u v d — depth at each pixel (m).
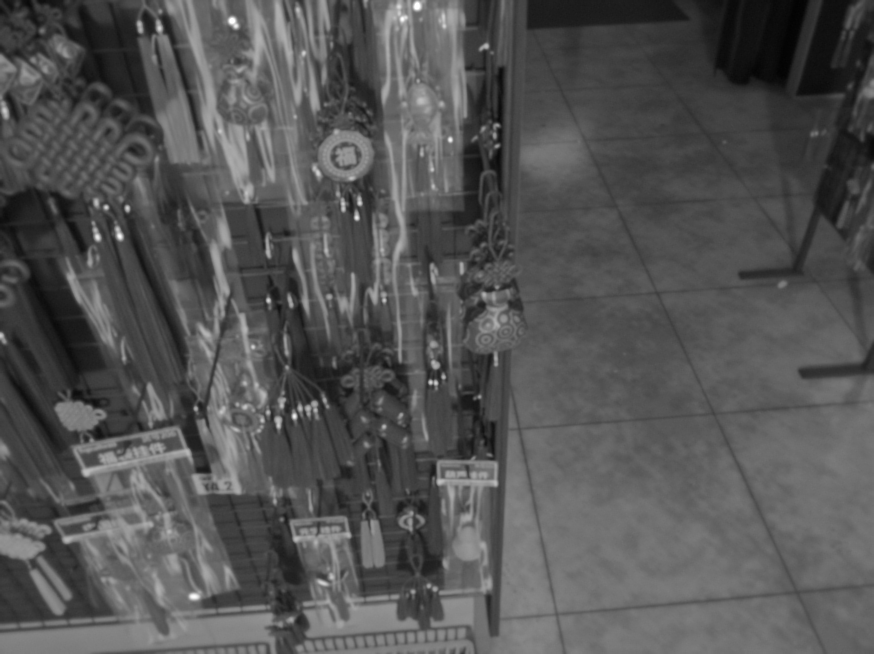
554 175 3.426
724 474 2.130
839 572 1.886
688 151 3.560
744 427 2.259
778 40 3.835
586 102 3.998
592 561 1.935
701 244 2.982
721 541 1.966
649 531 1.997
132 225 0.693
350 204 0.749
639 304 2.712
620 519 2.028
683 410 2.319
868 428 2.239
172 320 0.769
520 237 3.058
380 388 0.973
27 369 0.820
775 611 1.814
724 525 2.003
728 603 1.834
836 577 1.876
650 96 4.033
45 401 0.852
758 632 1.776
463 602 1.606
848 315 2.631
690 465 2.158
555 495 2.095
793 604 1.826
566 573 1.912
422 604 1.311
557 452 2.210
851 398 2.333
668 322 2.633
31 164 0.616
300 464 0.944
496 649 1.767
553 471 2.158
